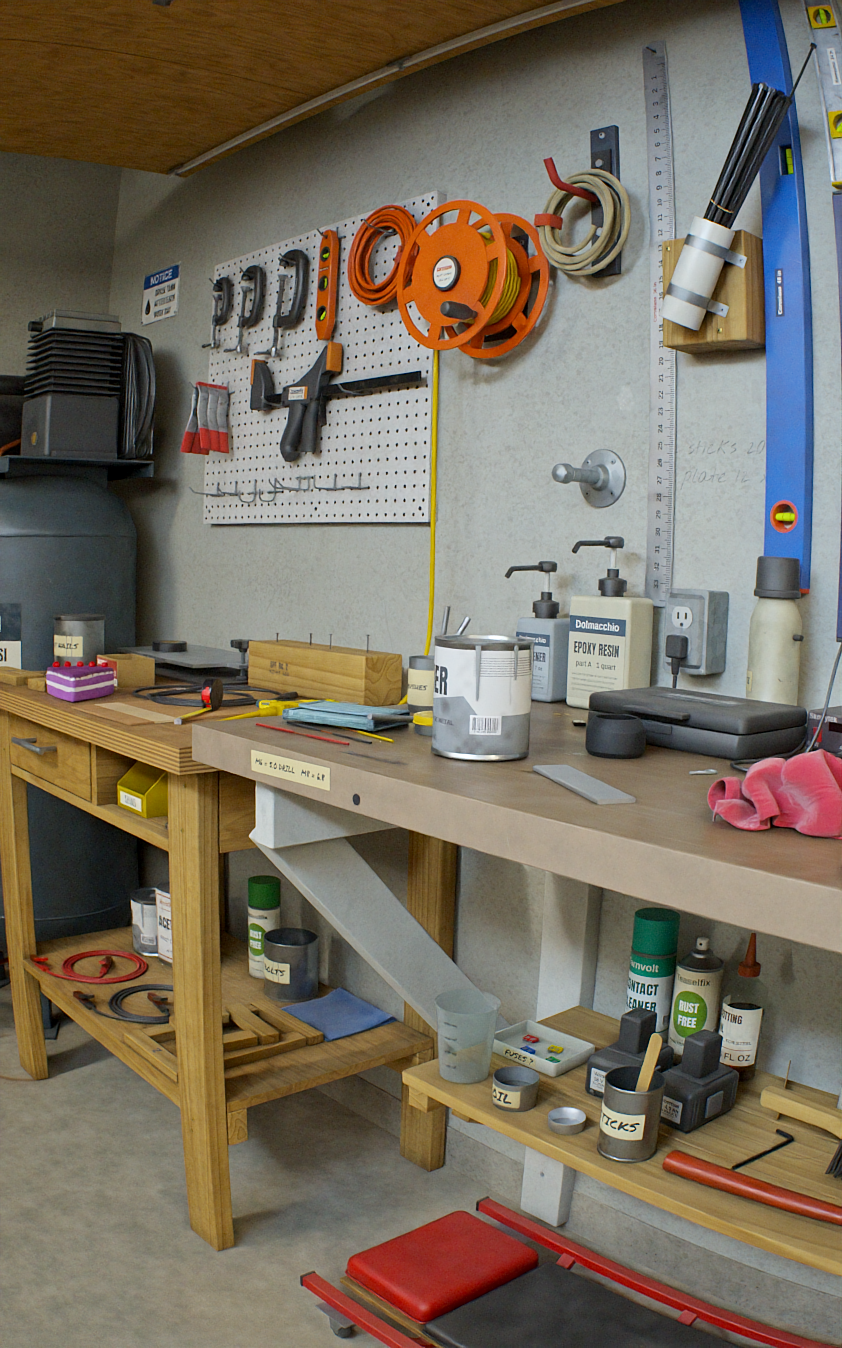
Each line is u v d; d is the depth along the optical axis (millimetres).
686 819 940
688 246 1361
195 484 2566
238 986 2154
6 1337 1297
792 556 1399
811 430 1380
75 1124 2067
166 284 2652
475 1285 1456
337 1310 1420
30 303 2748
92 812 1858
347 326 2072
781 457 1400
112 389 2582
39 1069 2242
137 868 2703
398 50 1705
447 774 1114
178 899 1637
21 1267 1521
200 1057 1628
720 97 1426
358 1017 2017
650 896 861
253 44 1664
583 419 1686
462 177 1847
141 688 2022
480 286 1649
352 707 1421
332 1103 2260
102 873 2523
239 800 1622
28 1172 1848
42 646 2373
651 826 914
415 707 1522
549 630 1652
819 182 1328
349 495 2091
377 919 1489
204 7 1489
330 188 2133
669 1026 1615
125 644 2560
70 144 2120
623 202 1526
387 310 1982
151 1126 2098
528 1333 1344
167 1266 1603
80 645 2214
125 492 2844
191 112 1992
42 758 2012
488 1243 1565
